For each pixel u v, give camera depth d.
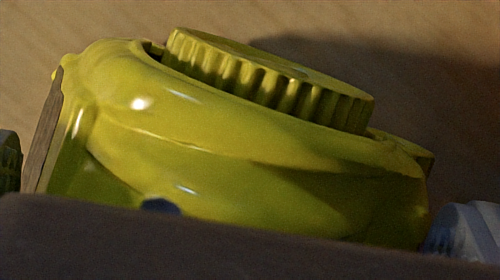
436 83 0.161
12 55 0.161
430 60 0.161
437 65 0.161
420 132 0.163
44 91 0.162
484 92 0.162
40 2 0.159
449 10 0.159
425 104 0.162
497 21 0.160
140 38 0.160
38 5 0.159
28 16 0.159
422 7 0.159
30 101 0.162
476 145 0.163
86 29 0.160
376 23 0.160
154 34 0.160
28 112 0.162
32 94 0.162
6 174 0.128
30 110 0.162
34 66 0.161
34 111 0.162
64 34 0.160
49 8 0.159
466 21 0.160
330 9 0.159
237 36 0.160
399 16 0.159
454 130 0.163
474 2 0.159
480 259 0.116
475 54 0.161
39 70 0.161
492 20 0.160
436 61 0.161
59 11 0.159
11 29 0.160
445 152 0.163
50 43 0.160
